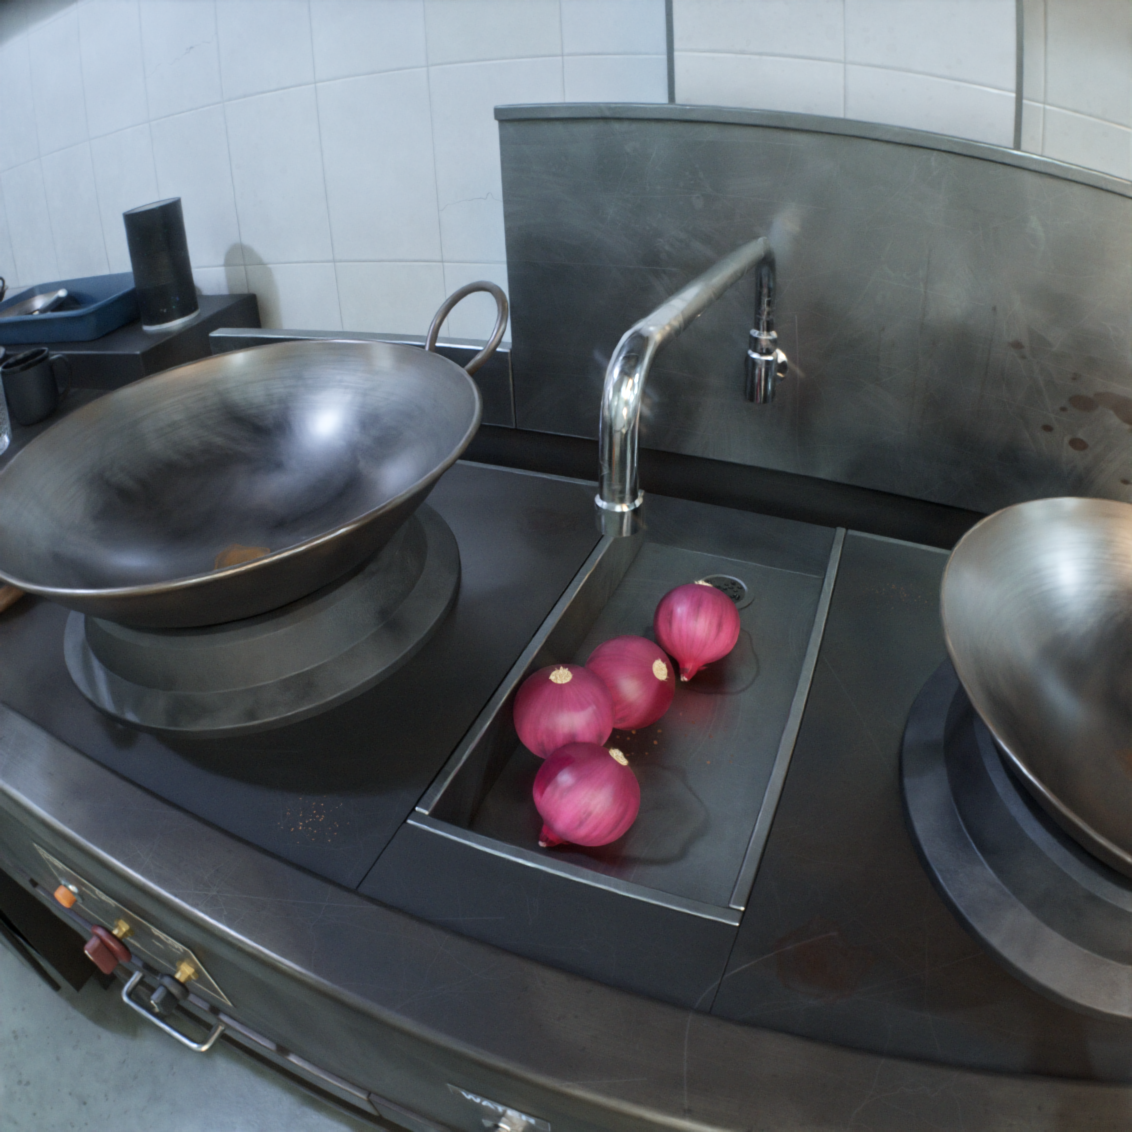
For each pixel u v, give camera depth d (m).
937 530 0.867
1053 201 0.600
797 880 0.465
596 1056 0.369
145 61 1.086
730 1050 0.366
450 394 0.724
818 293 0.764
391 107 1.008
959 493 0.814
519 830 0.589
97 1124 0.978
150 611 0.504
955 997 0.381
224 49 1.030
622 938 0.442
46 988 1.188
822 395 0.825
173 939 0.561
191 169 1.189
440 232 1.101
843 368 0.798
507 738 0.630
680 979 0.416
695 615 0.682
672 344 0.863
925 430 0.794
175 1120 1.012
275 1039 0.630
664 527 0.918
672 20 0.688
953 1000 0.380
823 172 0.690
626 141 0.750
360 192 1.108
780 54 0.669
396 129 1.027
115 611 0.502
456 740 0.578
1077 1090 0.303
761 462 0.899
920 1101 0.323
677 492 0.986
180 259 1.117
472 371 0.719
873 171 0.668
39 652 0.672
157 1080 1.070
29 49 1.141
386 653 0.638
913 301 0.725
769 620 0.776
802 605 0.792
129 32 1.058
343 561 0.561
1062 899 0.379
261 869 0.471
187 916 0.443
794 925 0.438
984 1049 0.350
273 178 1.145
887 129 0.631
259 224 1.206
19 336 1.218
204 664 0.586
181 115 1.131
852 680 0.607
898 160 0.650
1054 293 0.651
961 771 0.476
